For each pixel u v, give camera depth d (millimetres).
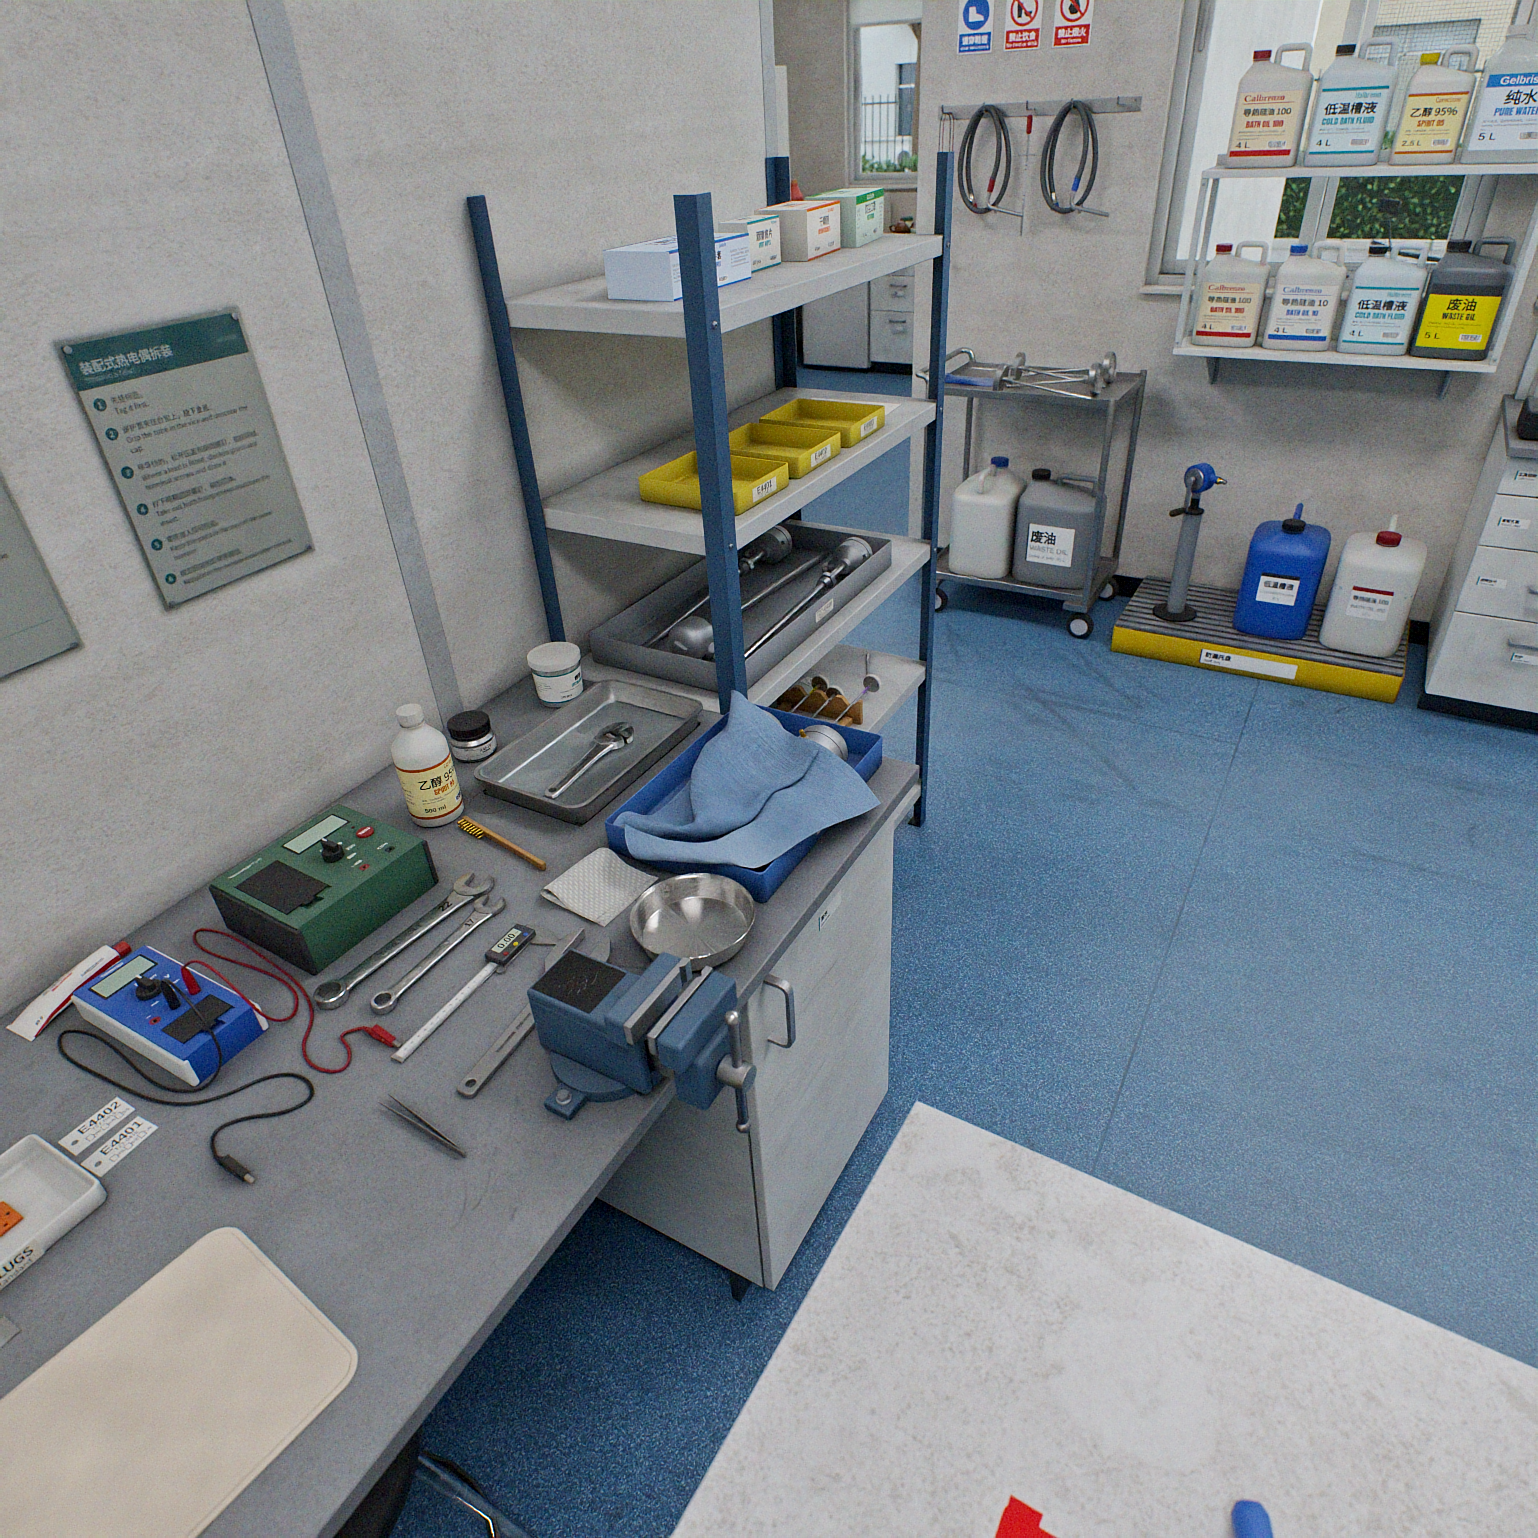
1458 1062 2033
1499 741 2989
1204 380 3442
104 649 1164
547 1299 1713
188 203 1128
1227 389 3421
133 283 1099
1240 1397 759
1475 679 2977
